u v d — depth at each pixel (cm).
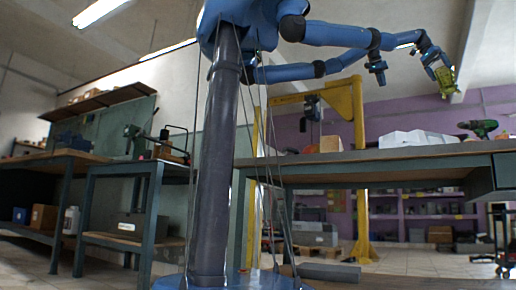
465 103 553.2
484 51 425.2
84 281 169.6
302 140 724.2
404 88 581.5
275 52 471.0
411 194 567.0
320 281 136.1
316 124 713.0
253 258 181.2
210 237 90.1
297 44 459.0
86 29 325.0
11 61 492.0
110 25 427.3
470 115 543.1
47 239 197.3
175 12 396.8
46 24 376.2
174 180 223.9
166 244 160.5
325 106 702.2
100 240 169.8
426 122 585.8
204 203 93.5
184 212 217.6
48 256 232.4
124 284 175.2
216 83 104.9
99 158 213.1
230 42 111.3
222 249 90.9
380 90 599.2
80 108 326.4
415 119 599.1
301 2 103.1
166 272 211.0
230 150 99.8
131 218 186.4
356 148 403.4
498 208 447.9
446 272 259.7
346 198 632.7
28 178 306.4
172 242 168.6
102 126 307.4
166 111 259.5
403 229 557.9
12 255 209.9
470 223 535.4
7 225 247.7
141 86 261.7
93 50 446.2
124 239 162.7
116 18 410.7
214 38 127.3
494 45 405.5
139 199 247.9
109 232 192.7
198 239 91.4
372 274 156.5
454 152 97.9
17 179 295.3
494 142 91.6
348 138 665.3
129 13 399.7
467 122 131.6
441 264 314.0
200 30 118.2
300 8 102.7
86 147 219.1
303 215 672.9
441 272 260.9
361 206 378.6
